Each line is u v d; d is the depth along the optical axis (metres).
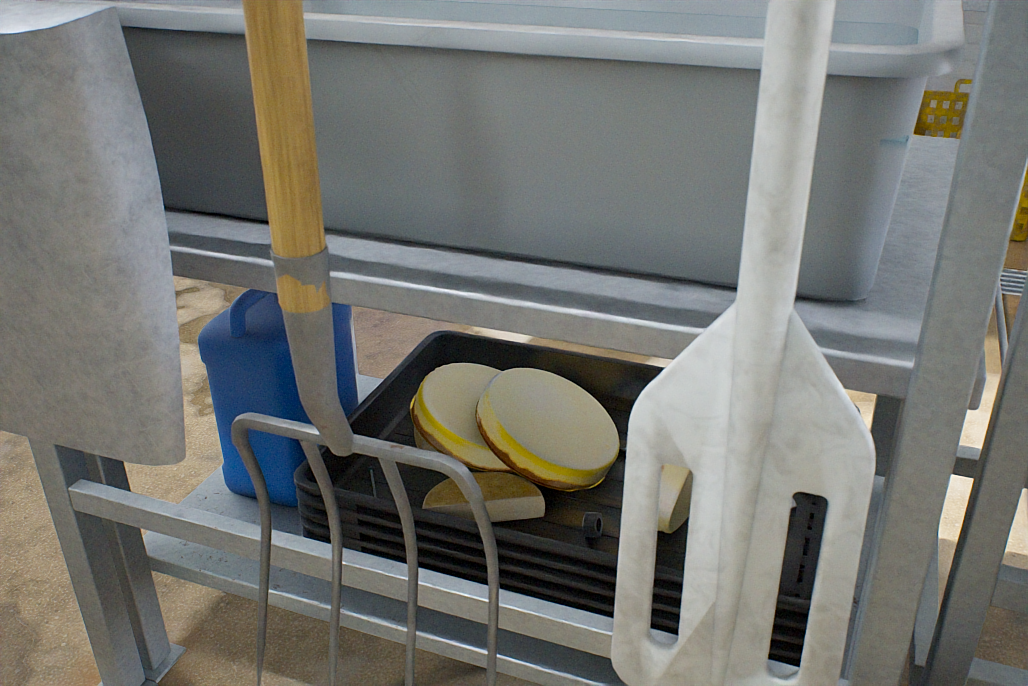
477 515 0.745
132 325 0.744
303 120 0.599
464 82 0.772
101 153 0.677
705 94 0.706
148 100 0.899
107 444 0.815
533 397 1.192
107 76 0.667
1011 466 0.706
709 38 0.679
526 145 0.781
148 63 0.877
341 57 0.801
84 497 1.039
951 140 1.126
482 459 1.141
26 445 1.701
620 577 0.682
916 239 0.868
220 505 1.278
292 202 0.615
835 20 1.069
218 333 1.179
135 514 1.019
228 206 0.930
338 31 0.769
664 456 0.624
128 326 0.743
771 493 0.607
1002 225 0.574
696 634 0.680
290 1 0.567
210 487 1.313
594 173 0.771
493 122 0.781
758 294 0.541
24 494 1.577
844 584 0.617
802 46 0.477
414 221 0.860
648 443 0.624
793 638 0.932
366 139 0.834
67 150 0.662
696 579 0.658
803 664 0.657
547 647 1.051
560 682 1.024
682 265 0.785
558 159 0.777
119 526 1.131
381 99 0.808
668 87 0.714
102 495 1.031
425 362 1.377
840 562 0.611
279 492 1.256
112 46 0.666
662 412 0.610
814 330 0.719
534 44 0.715
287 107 0.589
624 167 0.759
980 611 0.770
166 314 0.763
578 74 0.734
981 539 0.742
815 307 0.752
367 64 0.796
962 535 0.757
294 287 0.642
